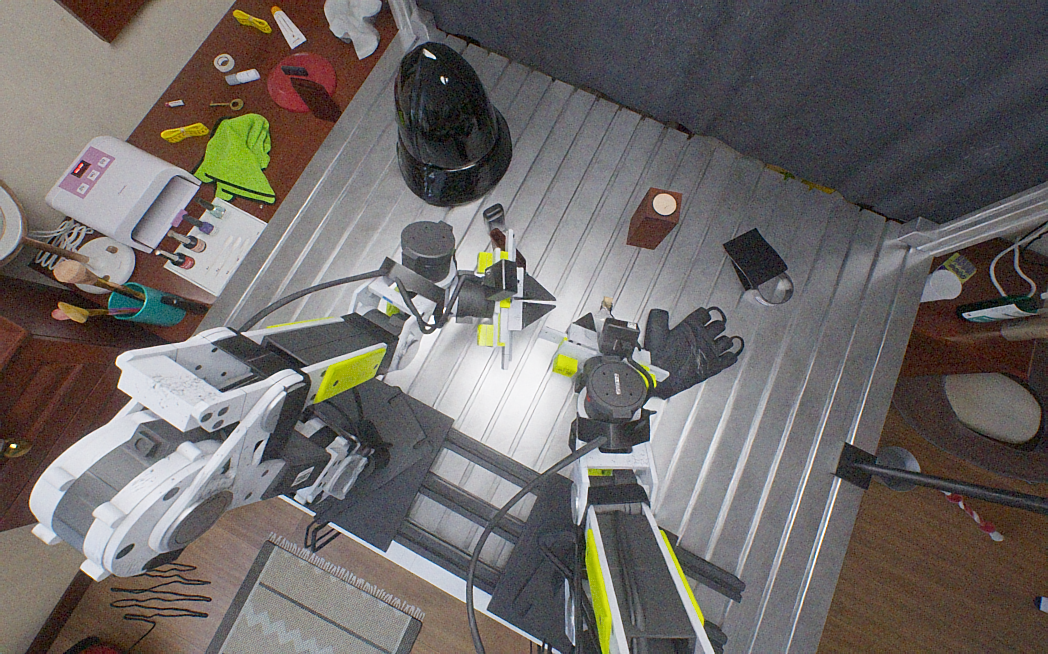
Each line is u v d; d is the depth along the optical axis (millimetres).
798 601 605
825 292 700
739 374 682
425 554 585
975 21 443
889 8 466
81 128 863
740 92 654
